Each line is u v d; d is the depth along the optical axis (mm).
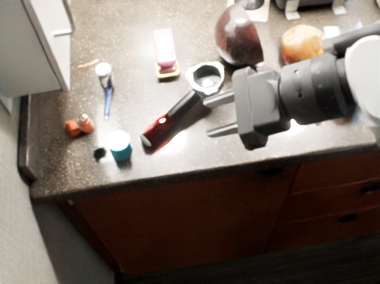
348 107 562
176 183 793
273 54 889
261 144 620
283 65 873
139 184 775
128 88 864
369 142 777
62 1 597
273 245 1391
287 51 844
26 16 575
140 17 962
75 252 1025
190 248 1278
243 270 1560
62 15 741
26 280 678
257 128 607
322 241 1453
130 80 874
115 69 890
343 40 562
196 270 1570
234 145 788
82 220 1028
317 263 1555
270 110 598
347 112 565
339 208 1174
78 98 859
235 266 1569
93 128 822
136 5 982
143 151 792
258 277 1544
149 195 906
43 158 796
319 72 548
